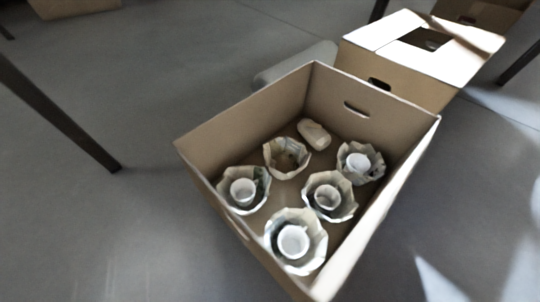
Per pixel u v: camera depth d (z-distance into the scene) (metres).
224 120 0.470
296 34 1.256
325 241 0.430
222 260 0.469
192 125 0.741
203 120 0.758
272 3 1.612
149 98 0.832
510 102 0.873
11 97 0.815
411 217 0.544
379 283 0.448
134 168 0.619
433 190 0.597
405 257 0.482
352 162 0.619
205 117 0.769
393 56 0.626
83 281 0.438
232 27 1.300
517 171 0.646
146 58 1.032
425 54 0.639
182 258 0.470
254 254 0.445
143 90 0.864
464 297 0.436
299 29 1.305
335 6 1.603
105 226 0.510
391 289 0.442
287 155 0.658
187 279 0.444
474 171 0.643
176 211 0.539
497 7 0.982
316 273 0.454
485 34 0.738
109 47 1.095
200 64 1.008
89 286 0.432
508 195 0.592
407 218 0.542
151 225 0.515
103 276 0.444
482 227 0.531
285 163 0.639
